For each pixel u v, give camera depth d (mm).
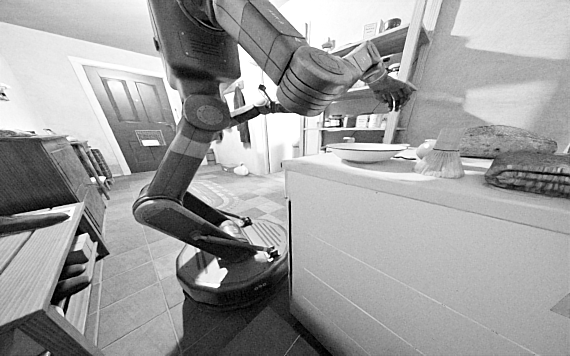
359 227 317
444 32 938
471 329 238
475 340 239
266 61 268
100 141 2527
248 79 2207
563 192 176
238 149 3027
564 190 173
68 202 967
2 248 561
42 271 469
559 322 179
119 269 911
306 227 430
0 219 626
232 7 259
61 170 950
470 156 440
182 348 581
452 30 917
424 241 246
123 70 2462
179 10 349
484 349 235
